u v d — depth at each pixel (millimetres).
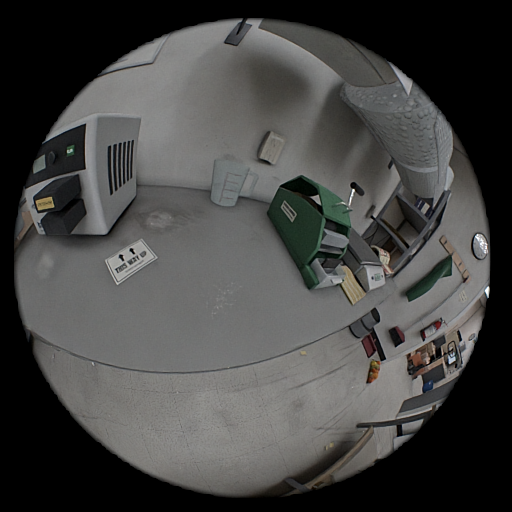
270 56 133
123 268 195
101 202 158
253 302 260
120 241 227
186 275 247
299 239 377
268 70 189
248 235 403
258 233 429
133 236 251
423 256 881
